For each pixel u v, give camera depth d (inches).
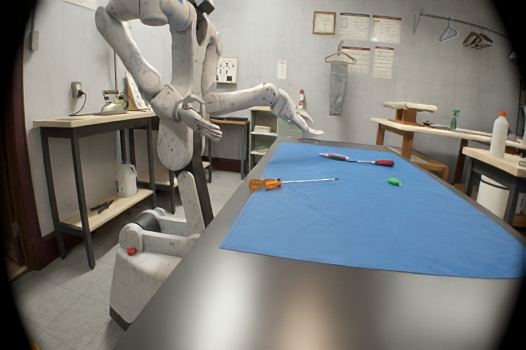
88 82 71.98
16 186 51.95
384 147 68.15
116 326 47.04
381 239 20.21
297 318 12.38
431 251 18.60
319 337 11.35
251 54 140.36
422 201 29.17
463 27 116.06
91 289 55.39
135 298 40.98
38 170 57.46
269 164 41.84
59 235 62.30
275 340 11.12
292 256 17.37
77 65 66.92
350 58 124.61
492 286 14.36
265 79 142.06
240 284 14.49
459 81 122.72
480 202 77.15
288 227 21.33
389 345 10.89
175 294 13.34
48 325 43.75
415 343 10.92
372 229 21.82
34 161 56.02
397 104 91.58
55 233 61.91
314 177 36.10
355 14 125.77
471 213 26.06
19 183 51.72
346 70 125.23
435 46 121.51
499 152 39.74
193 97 31.61
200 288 13.95
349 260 17.27
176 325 11.45
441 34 119.49
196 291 13.70
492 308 12.49
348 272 16.06
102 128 62.93
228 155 156.37
